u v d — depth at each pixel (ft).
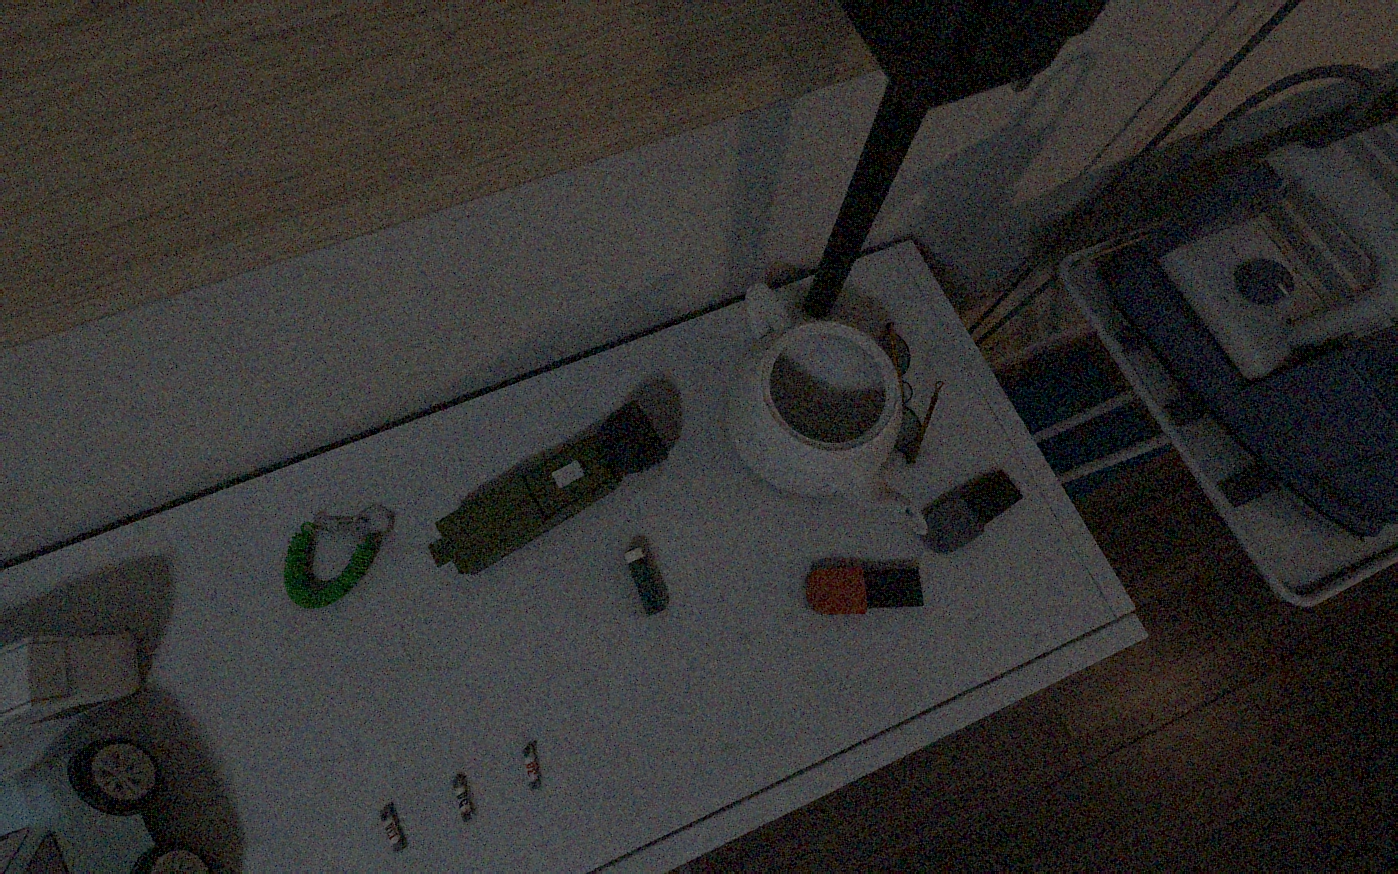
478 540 1.337
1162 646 4.012
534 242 1.171
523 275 1.253
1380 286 1.193
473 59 0.746
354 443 1.505
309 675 1.335
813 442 1.246
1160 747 3.820
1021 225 2.121
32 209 0.703
